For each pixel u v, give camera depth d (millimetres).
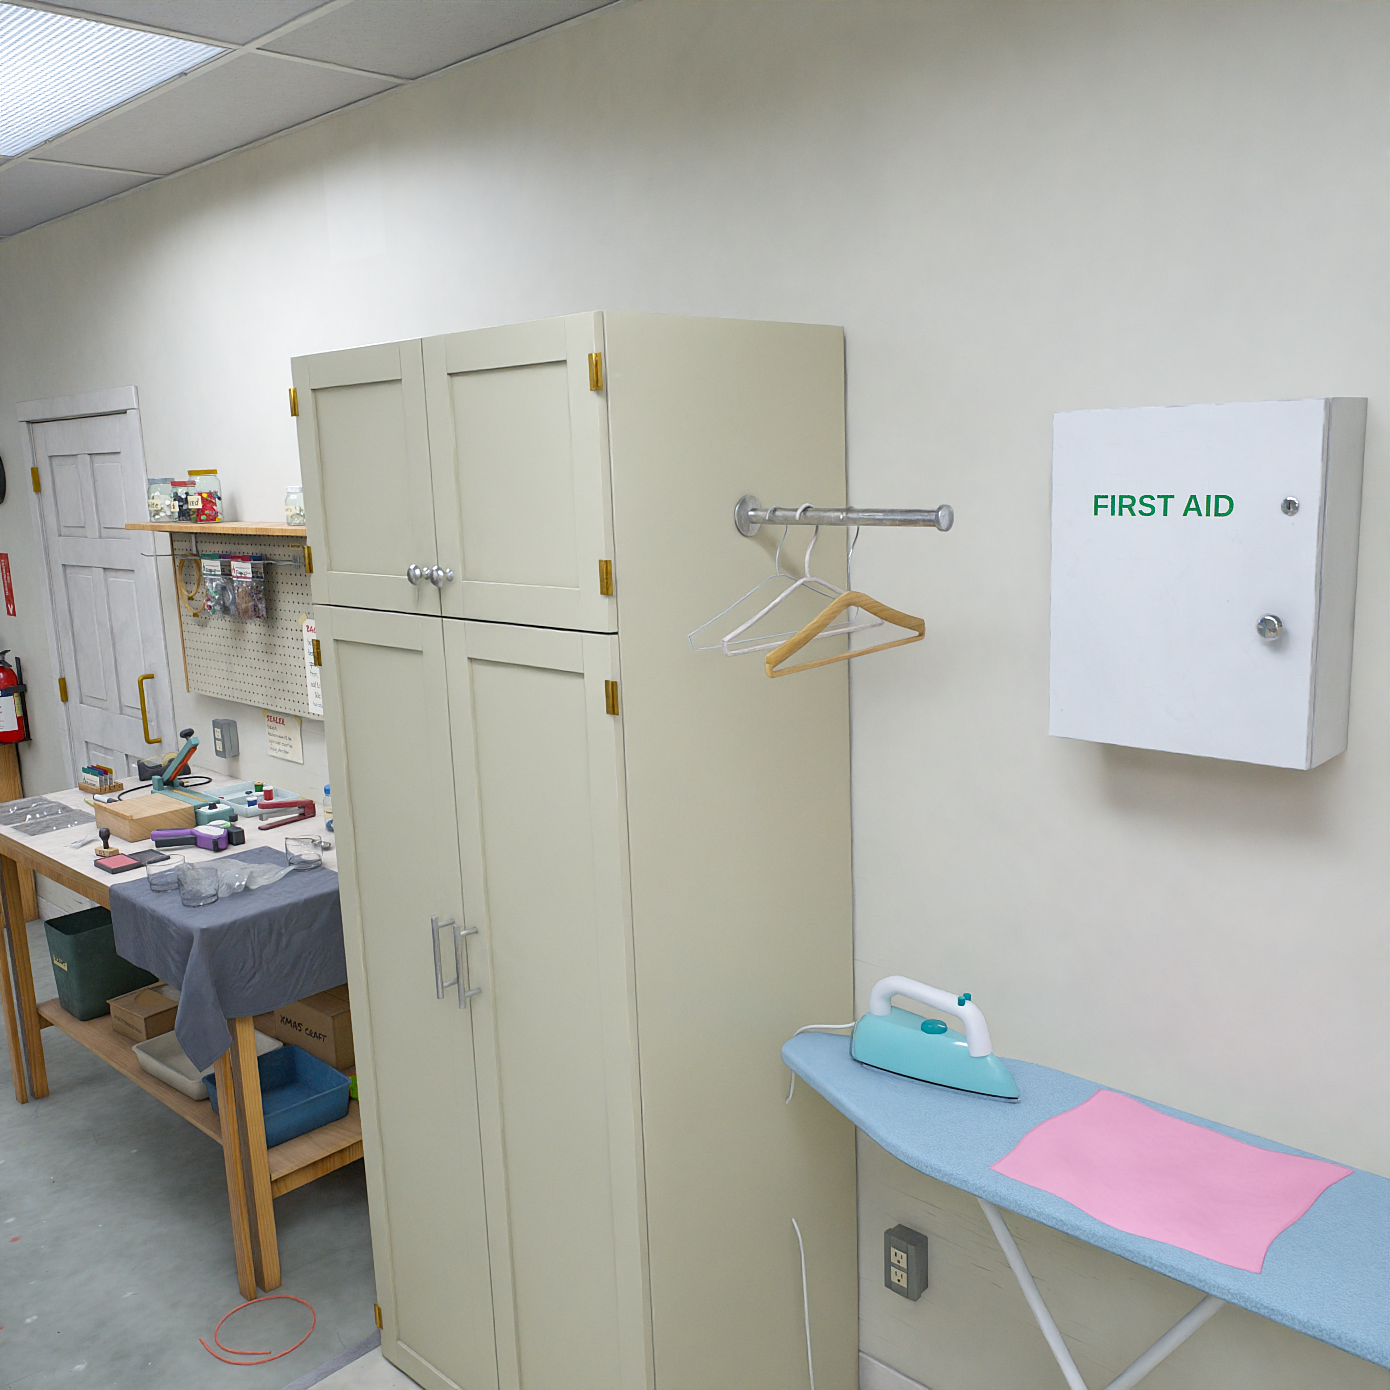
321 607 2389
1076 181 1863
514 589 1987
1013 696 2070
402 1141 2517
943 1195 2335
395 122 2935
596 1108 2068
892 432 2148
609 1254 2107
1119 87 1799
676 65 2341
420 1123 2459
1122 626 1763
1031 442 1977
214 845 3219
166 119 3088
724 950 2108
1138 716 1768
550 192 2621
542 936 2094
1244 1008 1888
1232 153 1711
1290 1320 1477
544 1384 2305
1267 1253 1576
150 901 2879
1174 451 1675
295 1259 3059
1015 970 2151
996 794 2122
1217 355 1766
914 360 2097
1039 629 2019
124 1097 3881
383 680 2298
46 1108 3832
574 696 1941
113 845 3329
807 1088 2313
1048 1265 2201
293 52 2617
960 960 2225
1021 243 1936
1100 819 1999
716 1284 2182
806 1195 2345
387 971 2452
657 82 2378
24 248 4483
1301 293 1680
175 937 2766
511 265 2740
